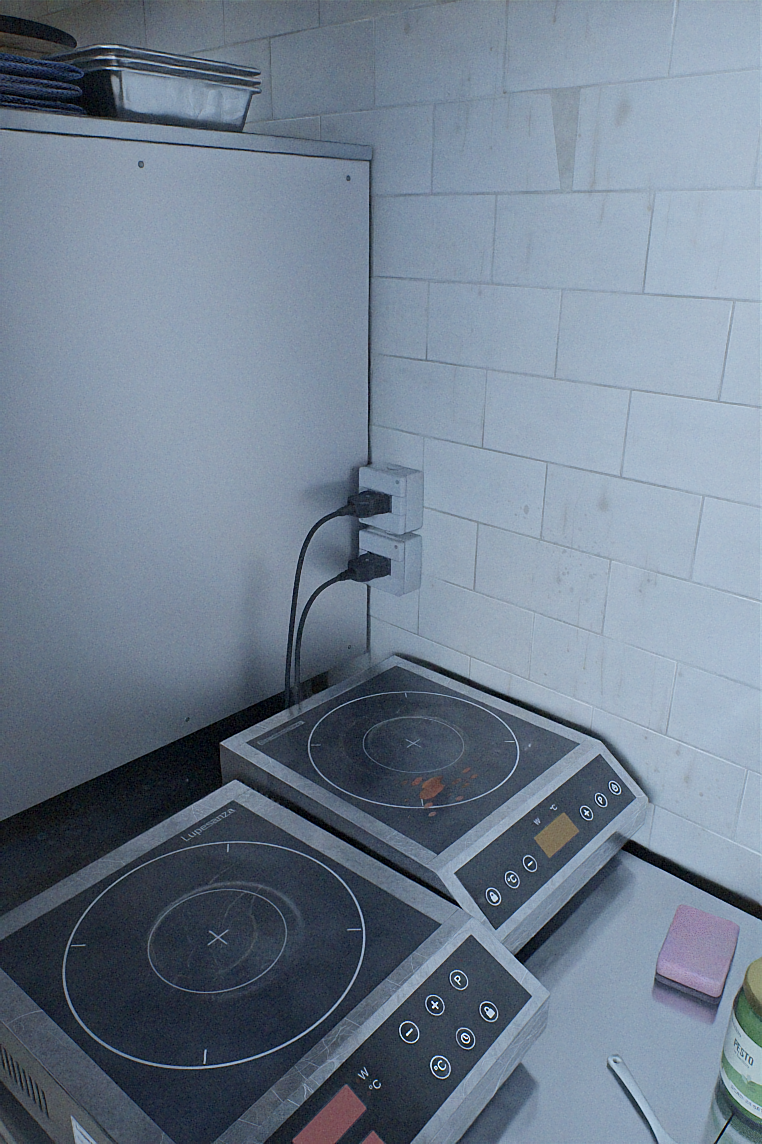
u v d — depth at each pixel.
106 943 0.780
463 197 1.060
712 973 0.865
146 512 1.013
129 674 1.057
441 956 0.774
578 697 1.143
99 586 0.993
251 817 0.949
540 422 1.070
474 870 0.872
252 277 1.033
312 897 0.837
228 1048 0.682
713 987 0.859
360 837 0.920
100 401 0.933
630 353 0.965
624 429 0.995
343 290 1.143
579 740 1.076
